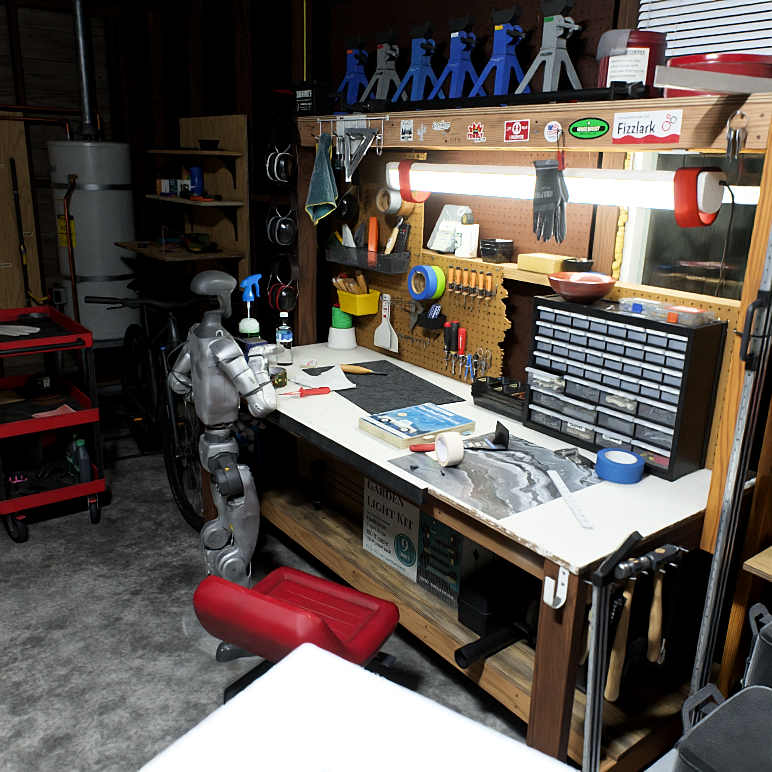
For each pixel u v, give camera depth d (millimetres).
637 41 1811
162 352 3378
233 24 3876
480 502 1746
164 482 3927
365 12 3002
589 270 2284
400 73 2891
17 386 3775
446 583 2388
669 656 2179
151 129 5191
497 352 2546
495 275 2492
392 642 2678
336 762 569
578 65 2246
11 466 3662
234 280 2312
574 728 1905
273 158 2894
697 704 1734
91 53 5084
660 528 1649
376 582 2551
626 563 1551
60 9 4828
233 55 3927
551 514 1699
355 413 2337
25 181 4934
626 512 1720
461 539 2298
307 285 3108
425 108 2376
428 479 1864
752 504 1906
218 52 4239
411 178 2546
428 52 2553
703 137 1622
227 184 4170
